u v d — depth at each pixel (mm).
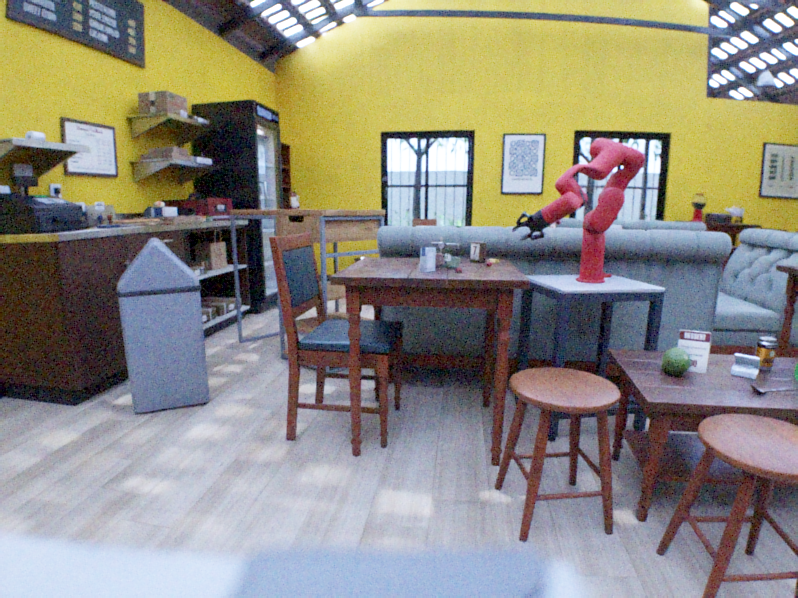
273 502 1575
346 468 1792
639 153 1824
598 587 1184
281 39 5338
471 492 1637
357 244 6259
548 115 5548
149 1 3376
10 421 2097
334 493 1631
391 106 5798
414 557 158
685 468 1481
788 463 920
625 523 1443
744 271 3070
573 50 5332
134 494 1588
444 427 2132
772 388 1369
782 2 4033
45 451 1844
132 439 1986
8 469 1685
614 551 1318
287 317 1876
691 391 1368
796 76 5186
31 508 1461
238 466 1798
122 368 2574
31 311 2195
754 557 1235
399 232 2385
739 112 5179
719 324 2695
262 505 1557
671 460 1535
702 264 2252
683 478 1428
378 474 1752
